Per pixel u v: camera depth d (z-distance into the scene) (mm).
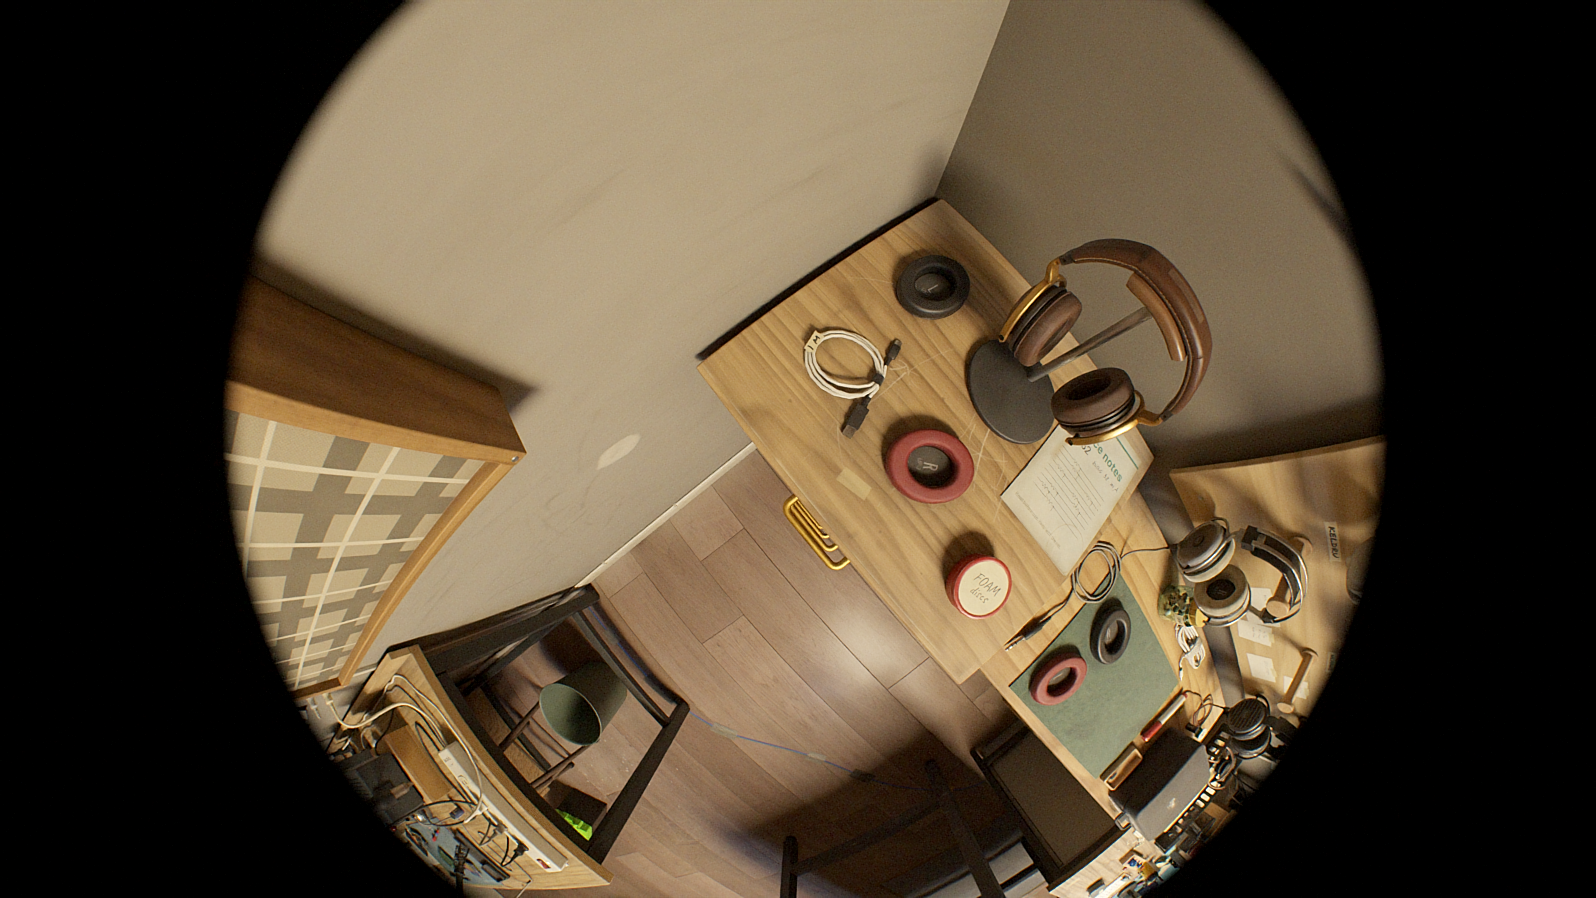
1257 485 241
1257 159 108
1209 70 93
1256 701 248
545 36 85
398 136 69
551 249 197
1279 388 193
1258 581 262
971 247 475
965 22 204
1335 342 107
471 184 121
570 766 988
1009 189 393
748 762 1050
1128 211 272
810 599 1167
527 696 1071
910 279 441
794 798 1016
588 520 679
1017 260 471
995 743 1025
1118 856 313
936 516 415
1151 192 233
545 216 174
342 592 139
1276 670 217
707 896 863
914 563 406
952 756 1042
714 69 161
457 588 436
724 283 379
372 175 71
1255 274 173
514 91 99
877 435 431
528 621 772
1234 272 195
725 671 1121
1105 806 365
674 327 383
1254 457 255
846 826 982
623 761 1034
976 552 407
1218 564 275
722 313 429
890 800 1008
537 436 347
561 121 132
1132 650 435
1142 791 307
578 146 152
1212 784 316
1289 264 131
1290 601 171
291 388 58
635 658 1123
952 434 431
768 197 305
